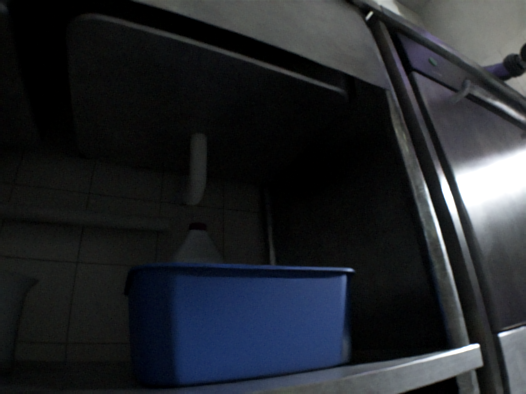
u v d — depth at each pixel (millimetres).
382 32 672
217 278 325
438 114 597
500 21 2095
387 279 578
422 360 333
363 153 686
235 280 333
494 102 657
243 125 635
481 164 596
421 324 495
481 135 662
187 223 927
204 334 301
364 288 629
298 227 900
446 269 425
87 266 756
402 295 541
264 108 592
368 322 605
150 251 844
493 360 384
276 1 505
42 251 721
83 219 714
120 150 682
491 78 873
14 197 738
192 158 621
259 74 514
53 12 514
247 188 1078
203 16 403
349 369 328
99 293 743
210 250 678
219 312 315
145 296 302
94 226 739
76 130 604
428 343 477
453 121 618
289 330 342
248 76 516
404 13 2683
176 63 478
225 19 420
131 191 891
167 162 744
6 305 636
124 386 289
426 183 527
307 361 339
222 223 978
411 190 486
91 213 728
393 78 628
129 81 502
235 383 294
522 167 714
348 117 752
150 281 304
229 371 299
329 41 522
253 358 314
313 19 533
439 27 2633
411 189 487
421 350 429
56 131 859
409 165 501
